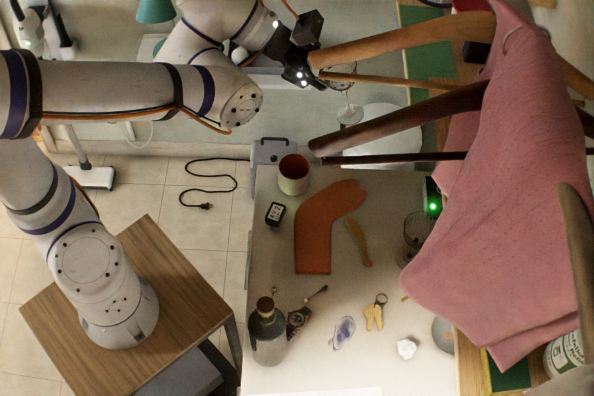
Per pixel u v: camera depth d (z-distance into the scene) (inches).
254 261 56.21
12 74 28.62
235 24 45.22
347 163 28.71
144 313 52.14
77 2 75.47
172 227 97.95
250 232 63.18
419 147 85.73
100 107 34.33
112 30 80.23
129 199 100.51
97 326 49.72
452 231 25.17
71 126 91.03
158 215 99.06
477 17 27.41
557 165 18.77
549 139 19.19
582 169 18.34
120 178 102.69
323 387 50.03
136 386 51.00
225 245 96.53
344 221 58.13
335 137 26.96
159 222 98.37
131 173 103.29
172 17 66.36
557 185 18.93
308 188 60.59
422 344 52.23
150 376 51.65
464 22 27.70
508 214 21.64
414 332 52.84
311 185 60.78
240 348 64.88
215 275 93.71
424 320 53.46
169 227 97.94
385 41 29.12
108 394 50.39
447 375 50.68
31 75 29.47
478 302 27.29
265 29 46.03
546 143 19.21
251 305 53.89
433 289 27.96
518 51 22.10
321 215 58.57
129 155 105.30
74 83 32.41
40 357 84.99
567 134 19.05
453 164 31.09
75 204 47.31
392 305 54.20
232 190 101.76
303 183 58.32
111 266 45.03
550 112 19.70
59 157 104.76
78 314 52.73
